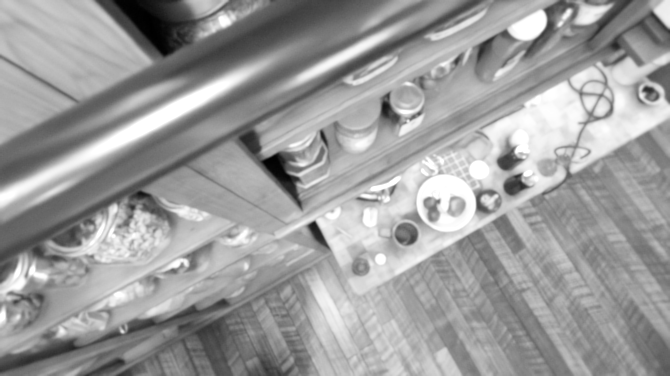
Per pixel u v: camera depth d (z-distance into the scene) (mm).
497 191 1155
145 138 81
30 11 115
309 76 87
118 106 80
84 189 82
